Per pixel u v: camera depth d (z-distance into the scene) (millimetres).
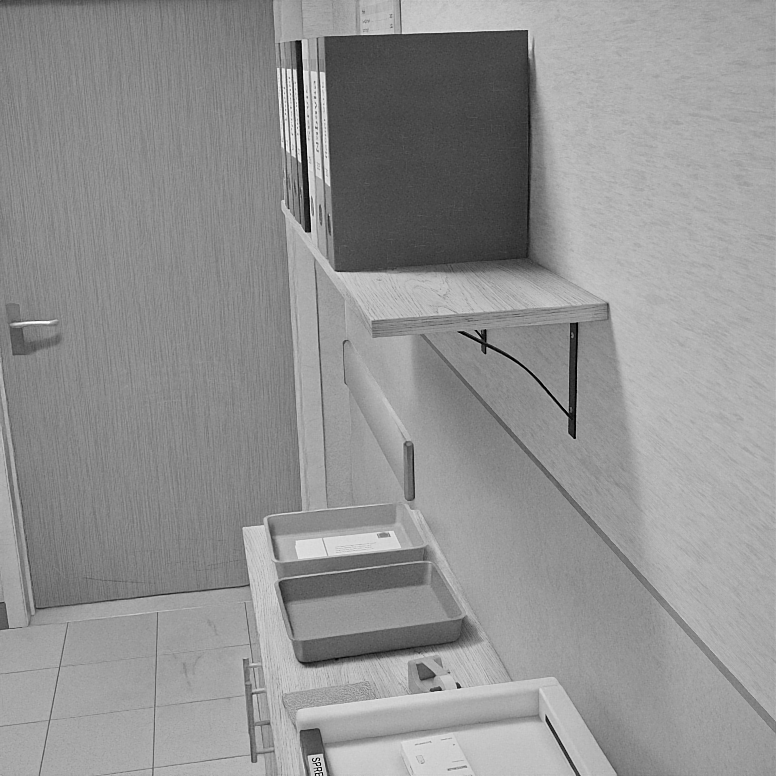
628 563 1348
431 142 1561
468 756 1432
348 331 3658
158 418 3786
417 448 2632
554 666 1685
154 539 3905
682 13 1088
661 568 1251
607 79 1290
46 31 3388
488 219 1609
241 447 3866
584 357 1443
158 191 3577
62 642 3683
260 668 2505
